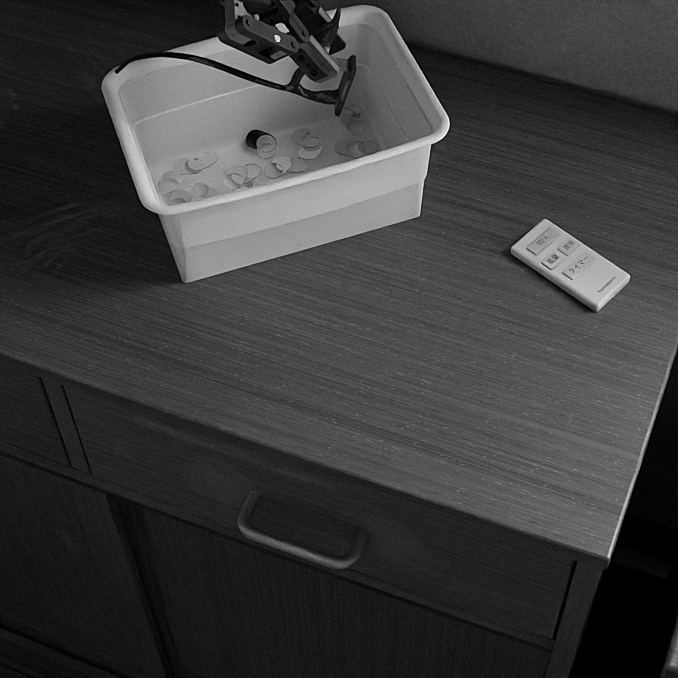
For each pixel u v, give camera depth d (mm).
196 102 1103
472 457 955
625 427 968
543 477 944
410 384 994
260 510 1065
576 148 1136
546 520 924
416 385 993
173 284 1054
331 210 1028
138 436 1049
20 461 1182
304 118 1148
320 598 1227
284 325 1028
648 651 1508
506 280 1051
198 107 1105
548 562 952
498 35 1181
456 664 1226
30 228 1092
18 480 1243
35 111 1175
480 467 950
